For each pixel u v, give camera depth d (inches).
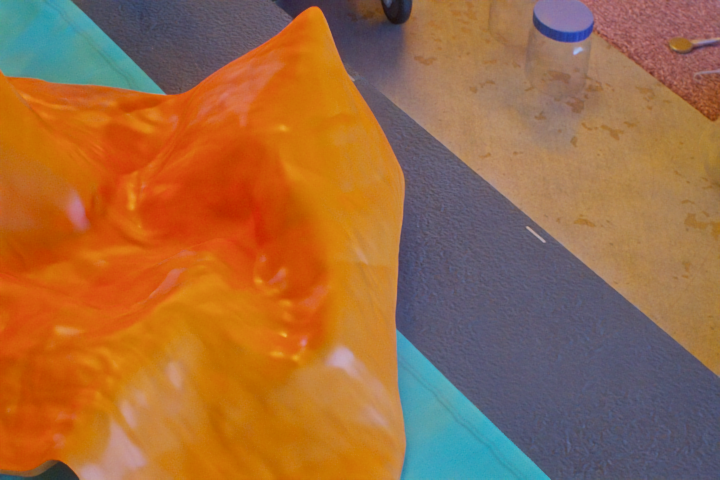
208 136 33.43
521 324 33.28
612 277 93.07
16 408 29.02
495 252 34.69
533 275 34.31
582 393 32.11
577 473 30.69
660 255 94.73
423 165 36.44
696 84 106.15
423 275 34.01
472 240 34.89
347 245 31.09
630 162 100.35
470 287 33.89
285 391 29.47
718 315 91.72
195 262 31.20
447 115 101.85
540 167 99.21
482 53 106.66
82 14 38.99
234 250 31.94
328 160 32.20
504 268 34.38
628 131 102.45
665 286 92.96
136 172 35.08
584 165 99.73
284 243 31.36
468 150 99.68
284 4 108.38
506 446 30.88
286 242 31.33
